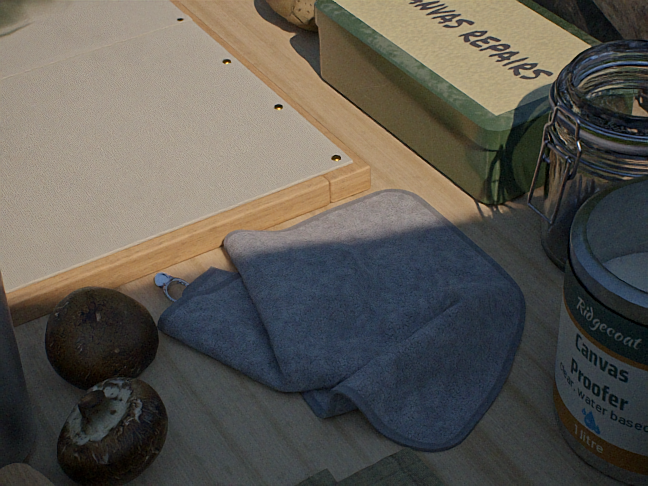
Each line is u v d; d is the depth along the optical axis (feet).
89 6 3.329
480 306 2.353
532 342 2.426
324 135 2.850
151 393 2.157
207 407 2.320
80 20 3.274
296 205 2.716
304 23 3.254
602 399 2.081
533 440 2.238
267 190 2.699
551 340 2.428
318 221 2.712
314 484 2.146
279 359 2.317
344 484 2.164
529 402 2.307
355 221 2.708
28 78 3.067
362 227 2.692
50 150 2.833
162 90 3.009
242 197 2.682
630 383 2.023
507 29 2.910
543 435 2.246
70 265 2.528
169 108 2.949
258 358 2.353
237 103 2.957
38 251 2.564
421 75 2.771
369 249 2.627
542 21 2.934
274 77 3.169
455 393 2.307
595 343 2.038
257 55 3.251
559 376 2.194
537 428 2.259
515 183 2.730
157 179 2.739
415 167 2.865
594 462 2.171
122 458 2.089
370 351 2.352
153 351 2.357
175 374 2.386
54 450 2.250
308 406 2.315
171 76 3.055
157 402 2.149
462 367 2.322
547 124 2.410
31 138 2.871
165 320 2.437
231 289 2.524
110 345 2.291
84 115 2.937
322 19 3.026
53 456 2.239
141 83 3.035
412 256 2.586
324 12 3.010
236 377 2.376
